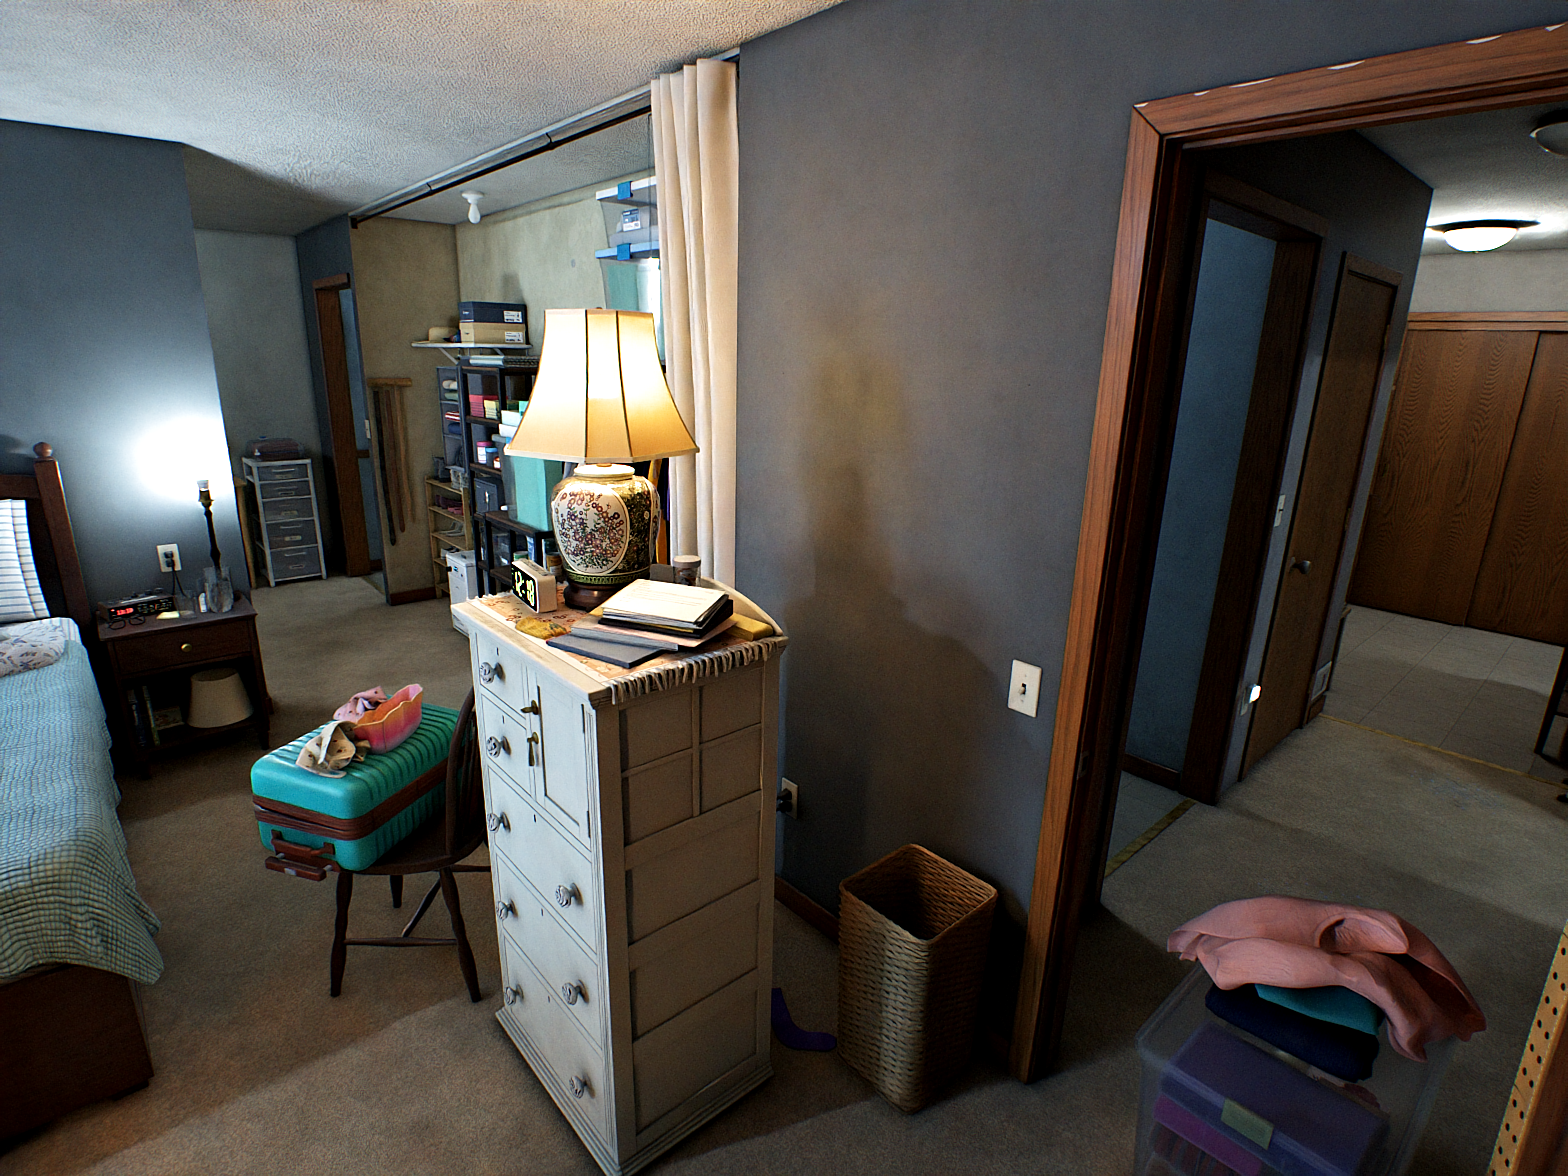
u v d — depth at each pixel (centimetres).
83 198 293.5
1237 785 332.2
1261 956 154.8
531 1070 192.7
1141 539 219.5
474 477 448.6
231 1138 172.6
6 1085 162.7
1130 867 276.6
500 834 184.2
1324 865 278.9
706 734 155.4
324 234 515.0
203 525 342.8
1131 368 145.0
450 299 520.9
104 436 313.8
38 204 285.7
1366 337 318.3
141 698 340.1
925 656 194.3
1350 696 425.1
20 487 295.3
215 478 341.9
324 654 452.1
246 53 214.3
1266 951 154.6
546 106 261.0
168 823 287.9
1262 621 308.6
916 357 181.2
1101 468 151.8
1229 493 293.2
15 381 292.7
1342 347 300.3
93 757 206.3
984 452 172.1
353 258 478.9
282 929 237.0
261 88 243.9
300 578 599.6
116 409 314.4
